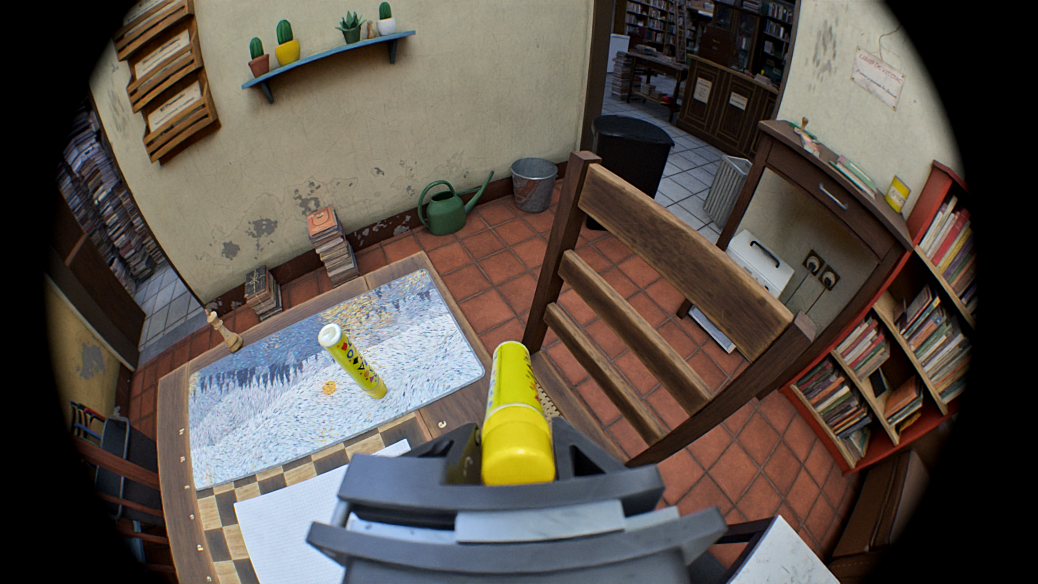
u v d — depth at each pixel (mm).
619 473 67
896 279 533
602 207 415
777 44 2518
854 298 566
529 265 1588
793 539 283
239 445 295
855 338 655
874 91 377
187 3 325
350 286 502
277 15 679
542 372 699
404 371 398
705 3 4659
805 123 626
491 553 51
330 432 332
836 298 852
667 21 5218
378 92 1184
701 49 2376
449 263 1599
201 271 1118
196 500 212
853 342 667
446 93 1363
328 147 1220
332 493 280
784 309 238
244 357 393
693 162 2529
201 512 202
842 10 302
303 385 373
